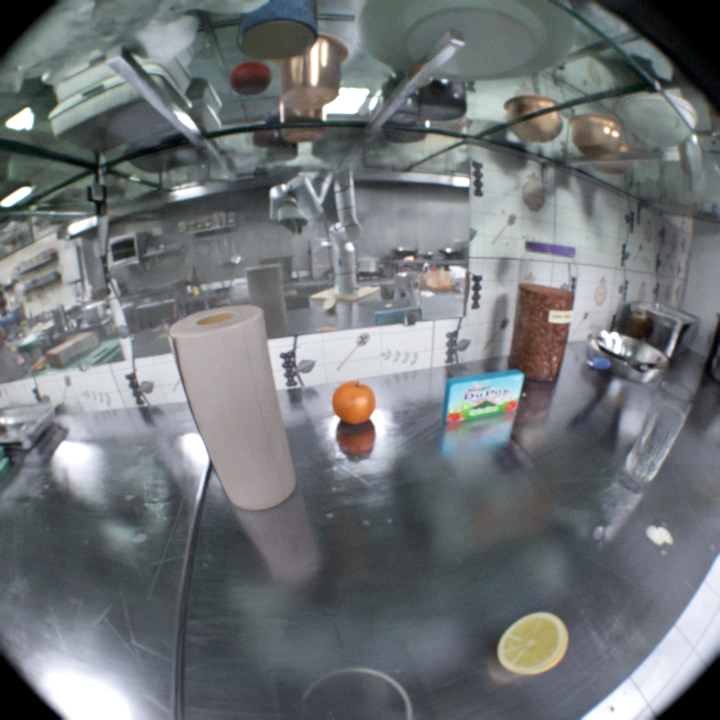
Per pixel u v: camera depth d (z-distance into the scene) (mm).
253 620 190
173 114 243
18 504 222
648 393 473
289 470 346
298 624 192
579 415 451
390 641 175
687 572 124
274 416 308
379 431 471
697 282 616
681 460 276
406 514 316
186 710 86
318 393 592
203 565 240
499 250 626
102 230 408
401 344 663
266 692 123
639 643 92
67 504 265
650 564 163
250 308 300
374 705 117
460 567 241
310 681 138
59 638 89
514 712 87
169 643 145
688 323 537
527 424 451
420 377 635
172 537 267
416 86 260
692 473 243
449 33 153
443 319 663
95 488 311
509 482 341
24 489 255
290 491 349
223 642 162
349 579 240
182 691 109
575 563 208
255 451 292
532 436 420
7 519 185
